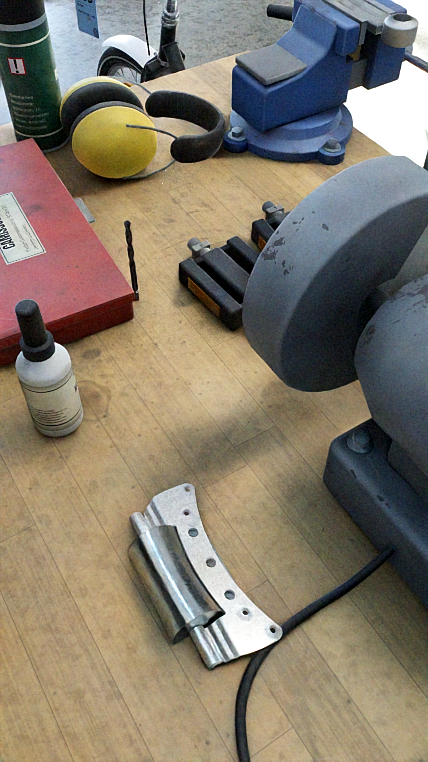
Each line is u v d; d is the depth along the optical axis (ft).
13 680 1.512
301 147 2.729
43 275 2.156
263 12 10.008
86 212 2.387
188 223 2.509
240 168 2.724
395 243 1.505
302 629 1.578
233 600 1.584
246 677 1.491
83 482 1.824
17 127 2.730
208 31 9.644
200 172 2.708
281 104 2.648
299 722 1.456
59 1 10.253
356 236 1.409
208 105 2.811
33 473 1.842
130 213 2.547
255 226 2.374
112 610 1.607
